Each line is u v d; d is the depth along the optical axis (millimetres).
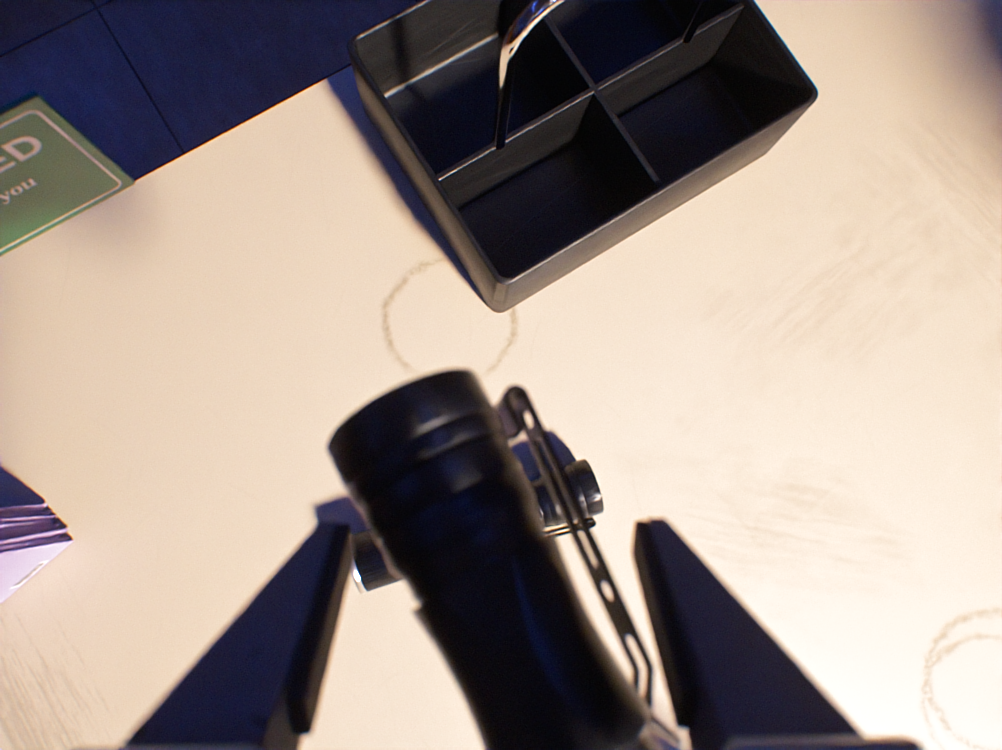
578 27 369
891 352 356
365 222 352
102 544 323
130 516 325
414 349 344
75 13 1151
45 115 190
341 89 361
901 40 382
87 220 344
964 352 359
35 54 1138
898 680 333
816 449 347
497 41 365
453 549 96
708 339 352
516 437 113
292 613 90
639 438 343
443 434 99
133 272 342
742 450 345
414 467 98
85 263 341
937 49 383
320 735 316
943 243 367
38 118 189
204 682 80
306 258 347
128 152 1122
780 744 70
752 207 364
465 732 320
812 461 346
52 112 190
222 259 345
